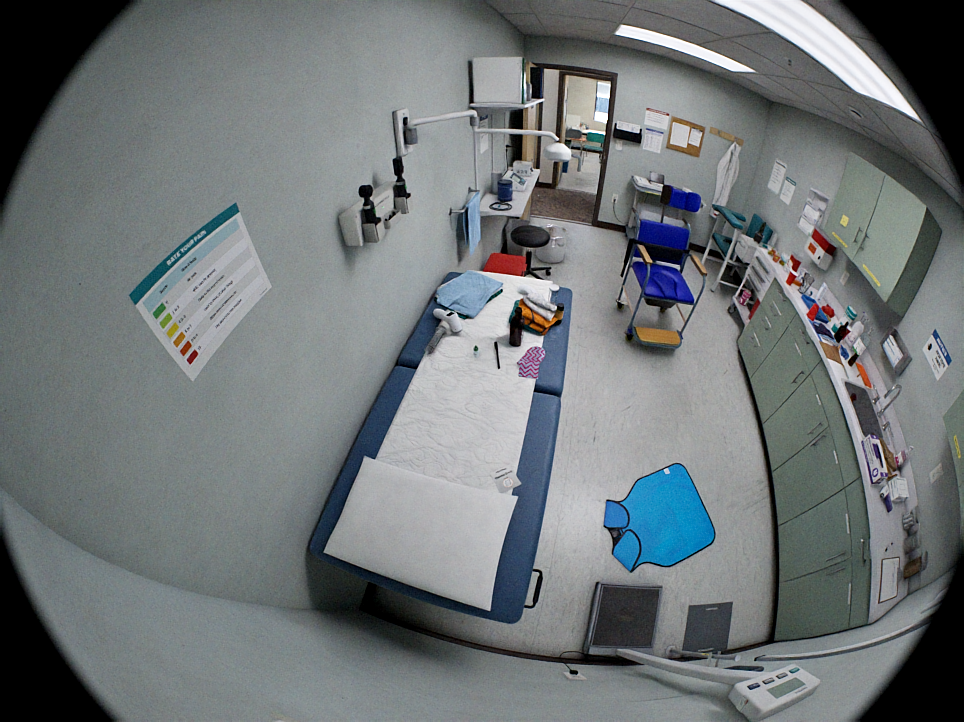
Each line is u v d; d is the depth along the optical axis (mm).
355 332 994
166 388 368
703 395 2110
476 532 770
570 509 1653
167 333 358
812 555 884
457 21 927
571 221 3929
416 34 726
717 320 2674
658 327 2589
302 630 570
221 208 407
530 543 827
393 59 695
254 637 370
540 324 1329
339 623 814
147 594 215
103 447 226
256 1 180
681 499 1622
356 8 425
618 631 1137
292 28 315
